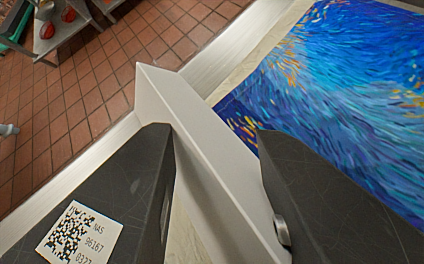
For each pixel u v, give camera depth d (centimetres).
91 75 131.0
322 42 16.3
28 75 158.6
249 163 7.5
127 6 172.7
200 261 10.4
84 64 141.5
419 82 11.8
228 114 15.4
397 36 14.1
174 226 11.9
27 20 240.4
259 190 6.1
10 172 101.4
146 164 5.7
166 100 8.3
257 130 6.7
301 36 17.4
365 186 9.9
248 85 16.4
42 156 101.3
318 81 14.4
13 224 15.5
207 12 130.2
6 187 95.9
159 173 5.3
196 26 125.5
